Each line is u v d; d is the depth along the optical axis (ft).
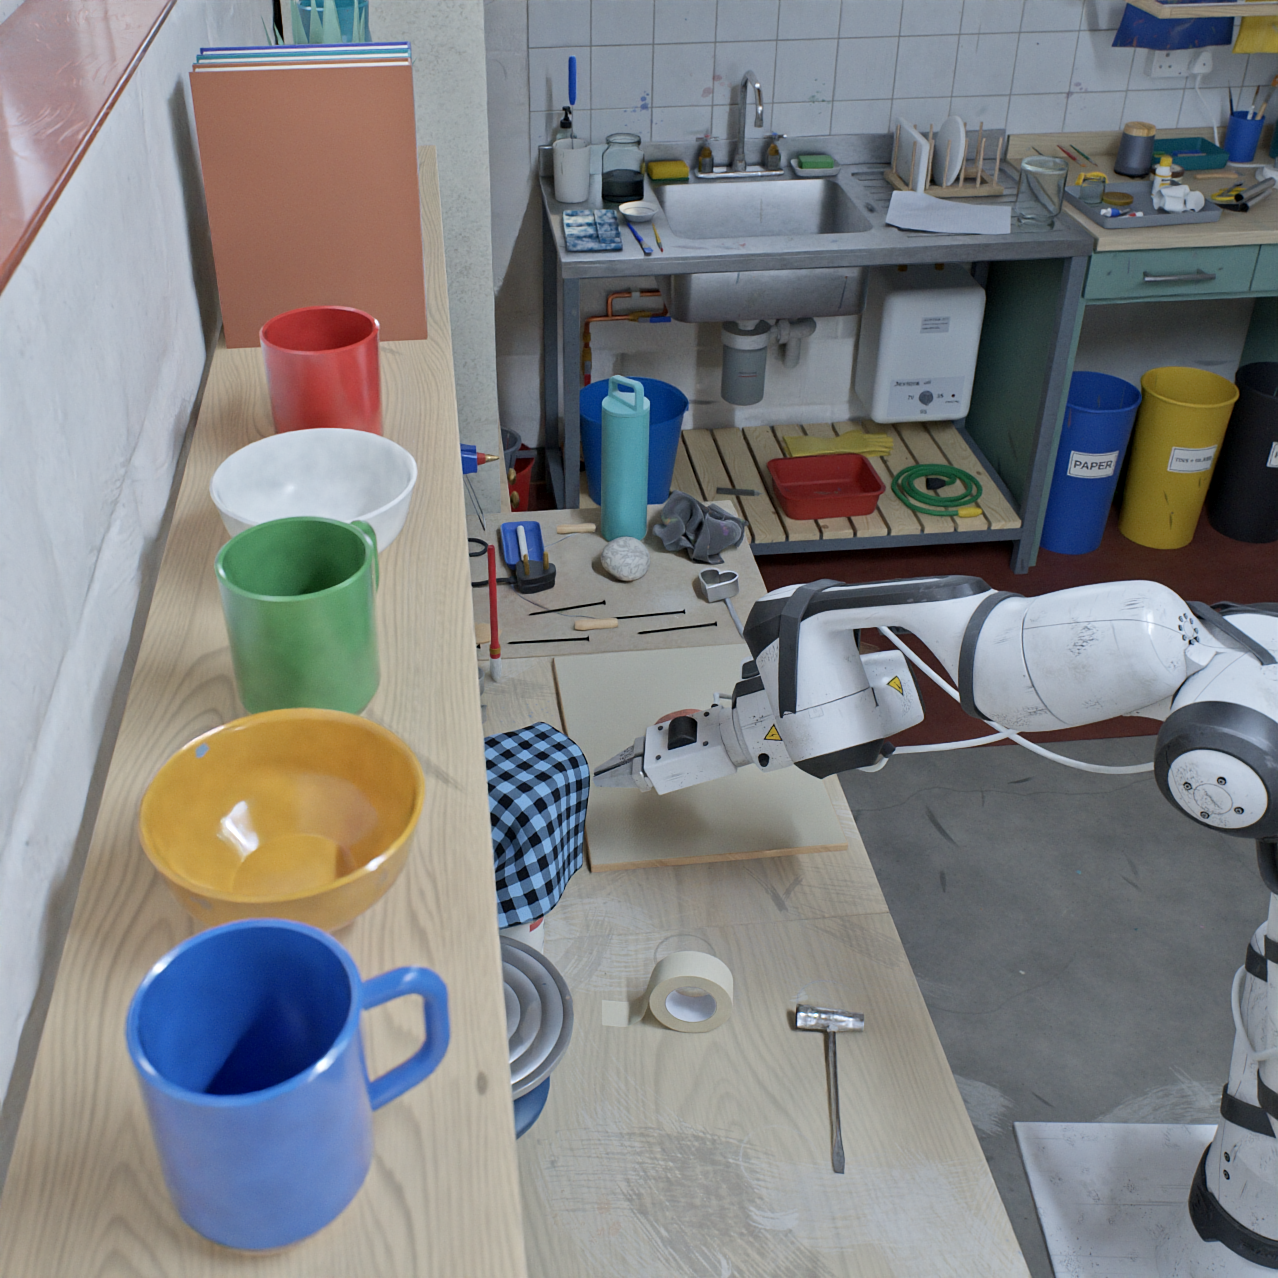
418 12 6.667
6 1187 1.863
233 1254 1.783
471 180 7.095
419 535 3.204
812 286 11.072
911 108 12.138
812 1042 4.799
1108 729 10.553
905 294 12.220
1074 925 8.960
